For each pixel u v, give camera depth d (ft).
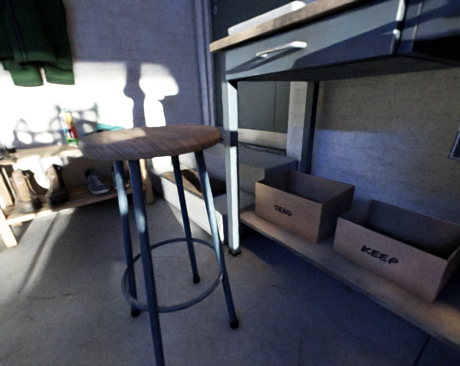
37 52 3.858
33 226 4.505
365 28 1.320
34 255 3.612
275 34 1.810
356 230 2.170
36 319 2.512
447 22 1.095
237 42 2.094
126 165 5.670
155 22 5.178
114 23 4.734
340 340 2.147
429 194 2.773
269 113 4.690
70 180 5.044
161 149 1.261
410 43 1.220
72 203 4.262
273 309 2.494
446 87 2.425
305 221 2.606
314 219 2.501
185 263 3.269
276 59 1.862
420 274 1.802
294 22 1.605
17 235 4.211
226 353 2.084
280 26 1.695
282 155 4.507
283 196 2.771
